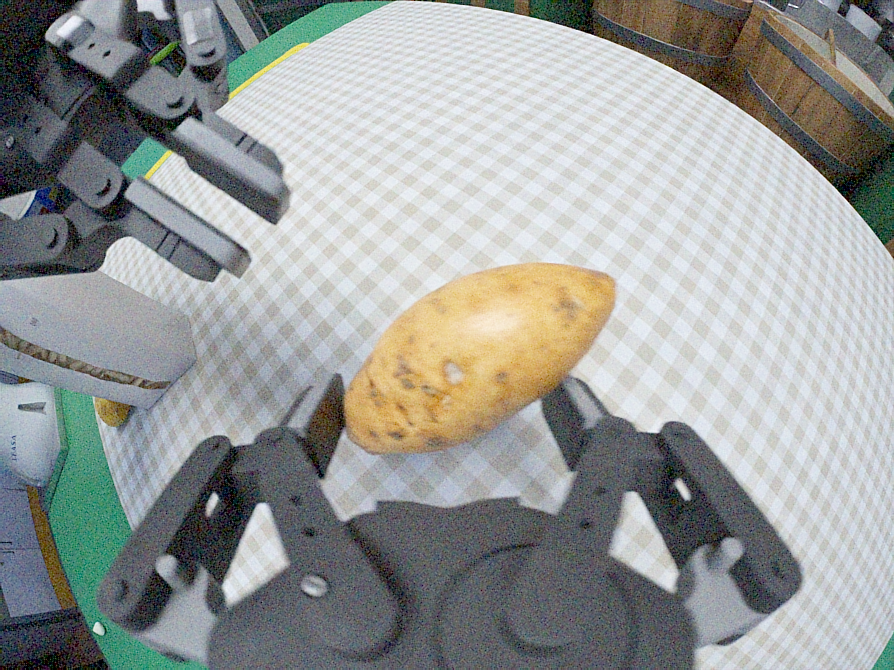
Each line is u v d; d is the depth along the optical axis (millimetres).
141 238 56
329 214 283
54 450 256
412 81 342
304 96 381
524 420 201
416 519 57
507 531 53
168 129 55
